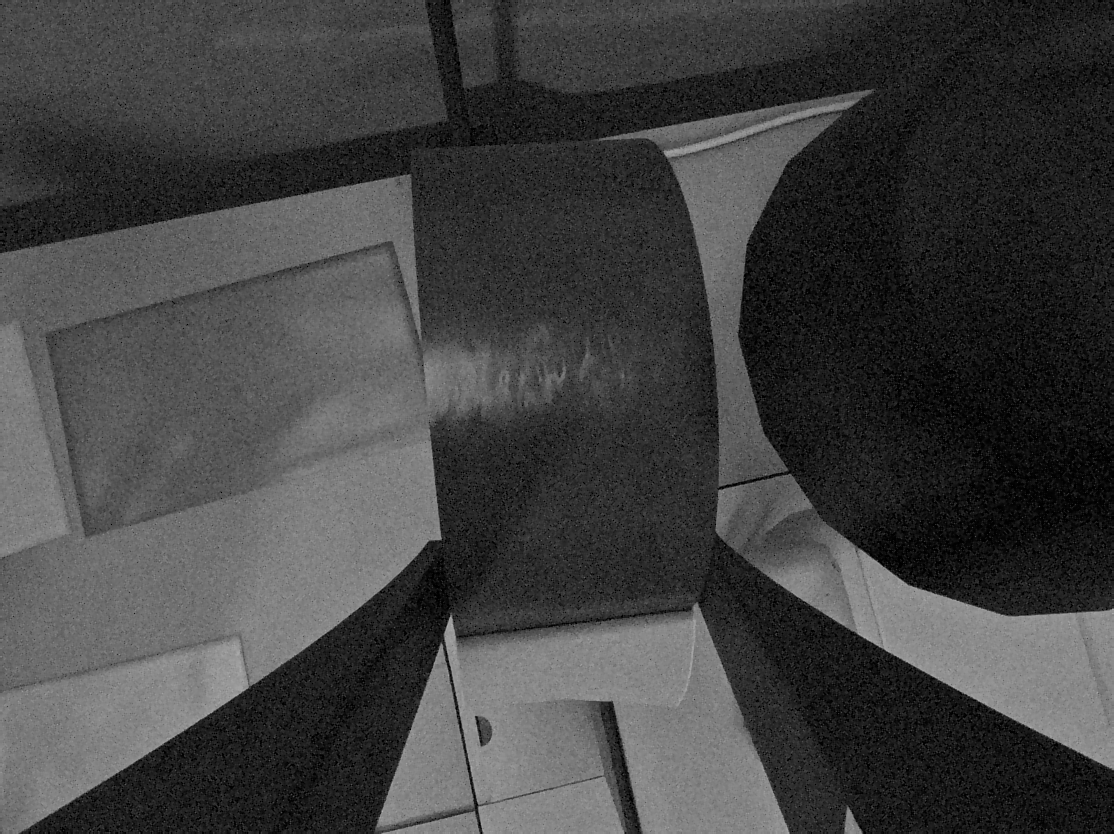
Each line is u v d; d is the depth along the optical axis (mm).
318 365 513
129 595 485
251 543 493
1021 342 73
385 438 507
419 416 510
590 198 154
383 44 485
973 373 77
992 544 88
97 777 466
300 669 115
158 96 484
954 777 79
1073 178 69
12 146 497
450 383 141
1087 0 80
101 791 85
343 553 494
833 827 86
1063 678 283
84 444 499
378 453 505
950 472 84
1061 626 287
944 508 89
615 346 144
